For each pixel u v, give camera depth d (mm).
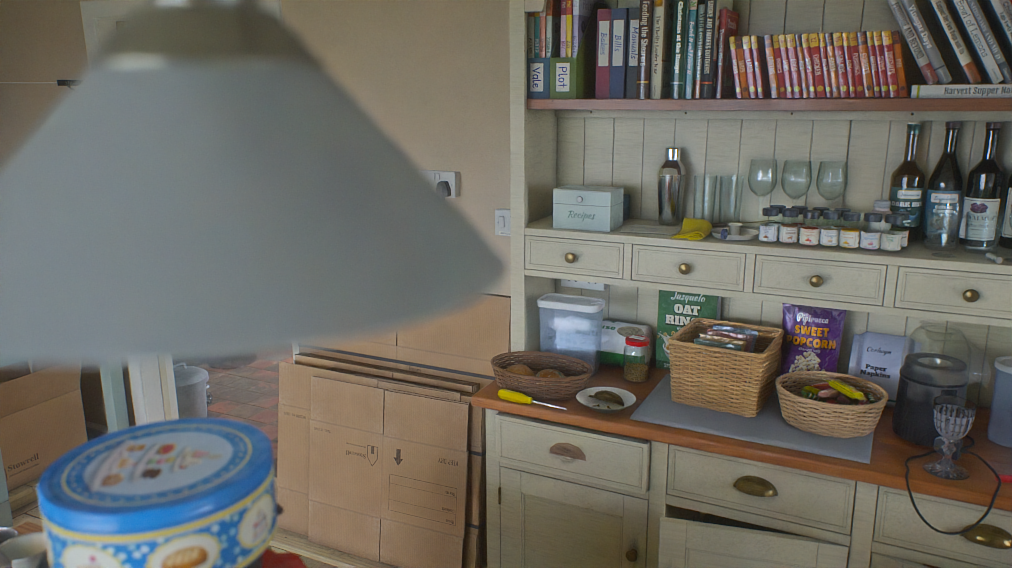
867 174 2124
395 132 2772
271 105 359
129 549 849
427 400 2694
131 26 369
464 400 2668
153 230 315
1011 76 1769
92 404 3896
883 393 1958
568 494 2183
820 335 2158
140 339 294
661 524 1983
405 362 2884
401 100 2733
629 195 2417
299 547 2943
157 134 337
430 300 349
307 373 2930
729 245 2043
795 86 1962
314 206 341
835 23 2079
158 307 301
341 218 345
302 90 375
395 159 401
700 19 2048
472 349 2754
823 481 1861
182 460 961
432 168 2738
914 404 1887
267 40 378
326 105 381
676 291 2135
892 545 1826
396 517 2792
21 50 3543
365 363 2957
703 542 1965
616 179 2436
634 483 2054
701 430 1975
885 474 1769
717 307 2309
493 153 2620
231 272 312
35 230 321
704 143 2294
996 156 1988
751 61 1995
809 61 1939
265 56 370
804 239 1996
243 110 351
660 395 2192
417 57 2667
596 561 2200
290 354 5340
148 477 920
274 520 992
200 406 4068
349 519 2884
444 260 372
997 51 1769
